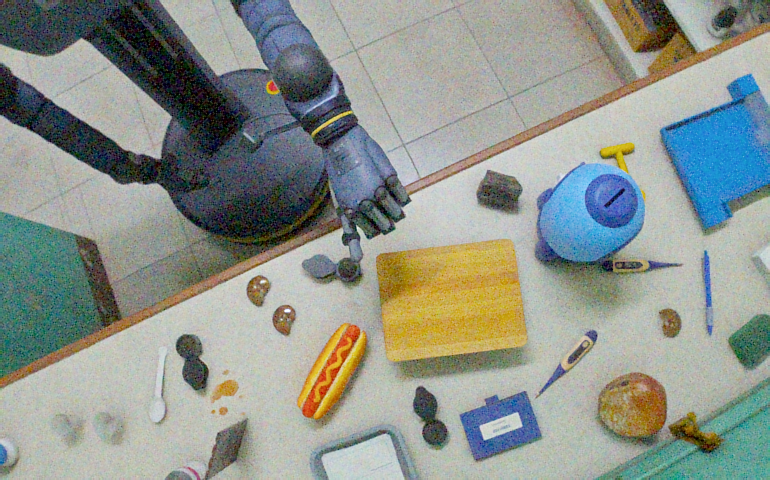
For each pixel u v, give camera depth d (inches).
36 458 31.81
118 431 31.80
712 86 33.10
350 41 74.07
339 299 32.35
